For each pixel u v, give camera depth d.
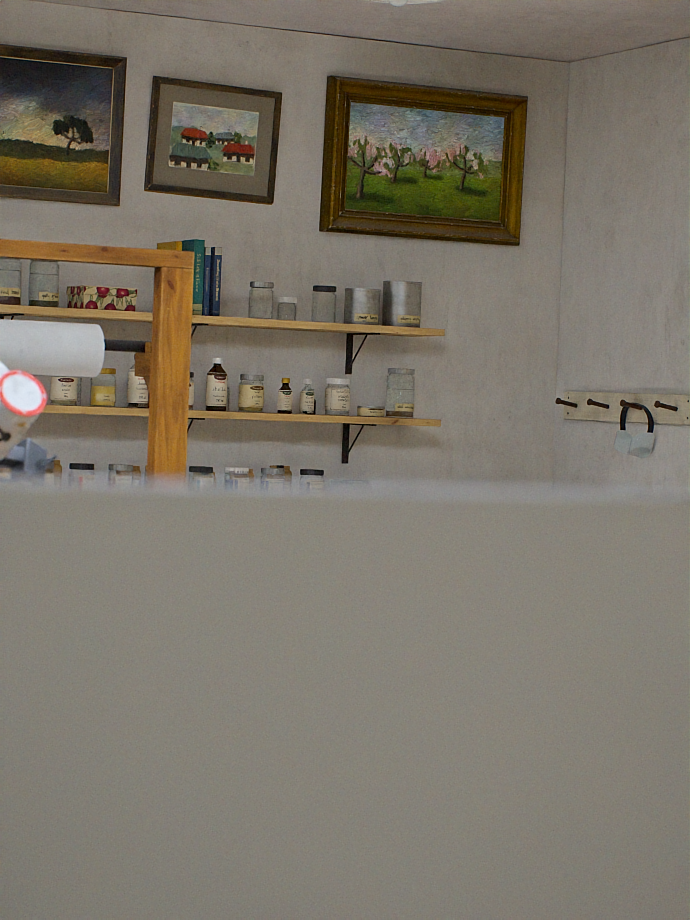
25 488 1.056
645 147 7.365
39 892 1.067
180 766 1.095
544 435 7.799
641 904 1.213
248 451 7.335
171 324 4.845
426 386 7.599
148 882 1.090
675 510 1.212
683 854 1.223
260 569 1.109
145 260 4.814
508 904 1.177
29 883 1.064
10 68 6.930
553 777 1.186
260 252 7.326
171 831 1.094
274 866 1.119
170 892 1.095
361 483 7.297
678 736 1.219
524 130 7.638
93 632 1.073
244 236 7.301
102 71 7.054
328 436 7.453
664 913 1.219
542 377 7.786
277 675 1.115
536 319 7.767
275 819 1.118
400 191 7.499
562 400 7.617
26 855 1.063
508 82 7.689
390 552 1.140
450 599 1.155
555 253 7.789
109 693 1.078
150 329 7.177
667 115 7.261
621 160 7.486
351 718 1.134
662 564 1.210
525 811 1.179
